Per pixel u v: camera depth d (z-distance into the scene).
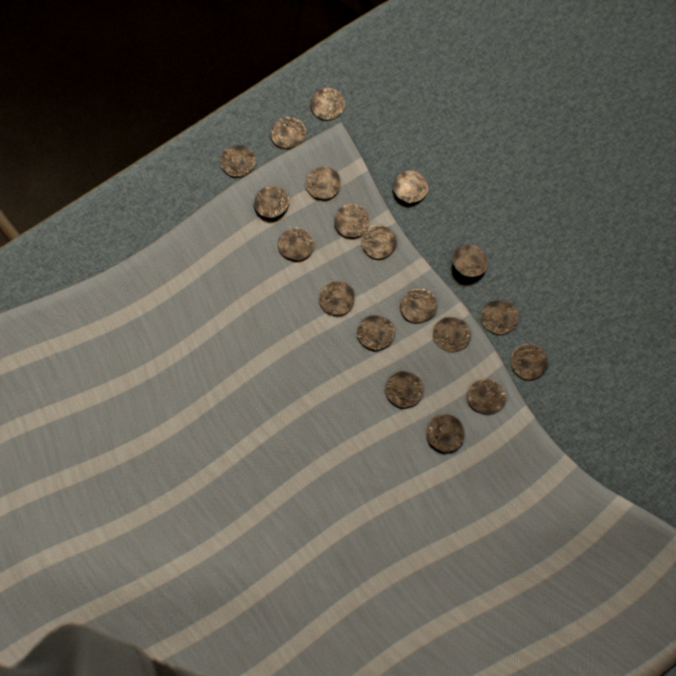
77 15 1.598
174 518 0.503
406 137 0.560
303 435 0.514
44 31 1.591
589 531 0.495
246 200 0.550
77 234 0.546
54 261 0.542
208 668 0.483
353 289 0.535
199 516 0.503
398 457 0.510
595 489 0.502
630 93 0.566
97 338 0.529
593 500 0.500
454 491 0.505
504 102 0.565
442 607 0.490
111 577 0.493
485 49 0.575
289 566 0.494
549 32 0.577
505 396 0.516
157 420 0.517
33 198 1.513
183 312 0.533
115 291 0.536
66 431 0.516
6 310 0.535
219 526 0.501
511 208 0.548
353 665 0.483
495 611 0.489
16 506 0.506
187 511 0.504
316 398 0.519
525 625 0.487
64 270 0.541
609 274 0.537
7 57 1.579
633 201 0.548
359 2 1.535
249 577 0.492
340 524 0.501
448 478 0.507
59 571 0.494
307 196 0.550
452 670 0.481
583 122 0.561
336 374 0.523
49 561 0.496
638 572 0.492
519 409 0.515
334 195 0.550
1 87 1.564
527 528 0.498
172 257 0.541
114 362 0.526
